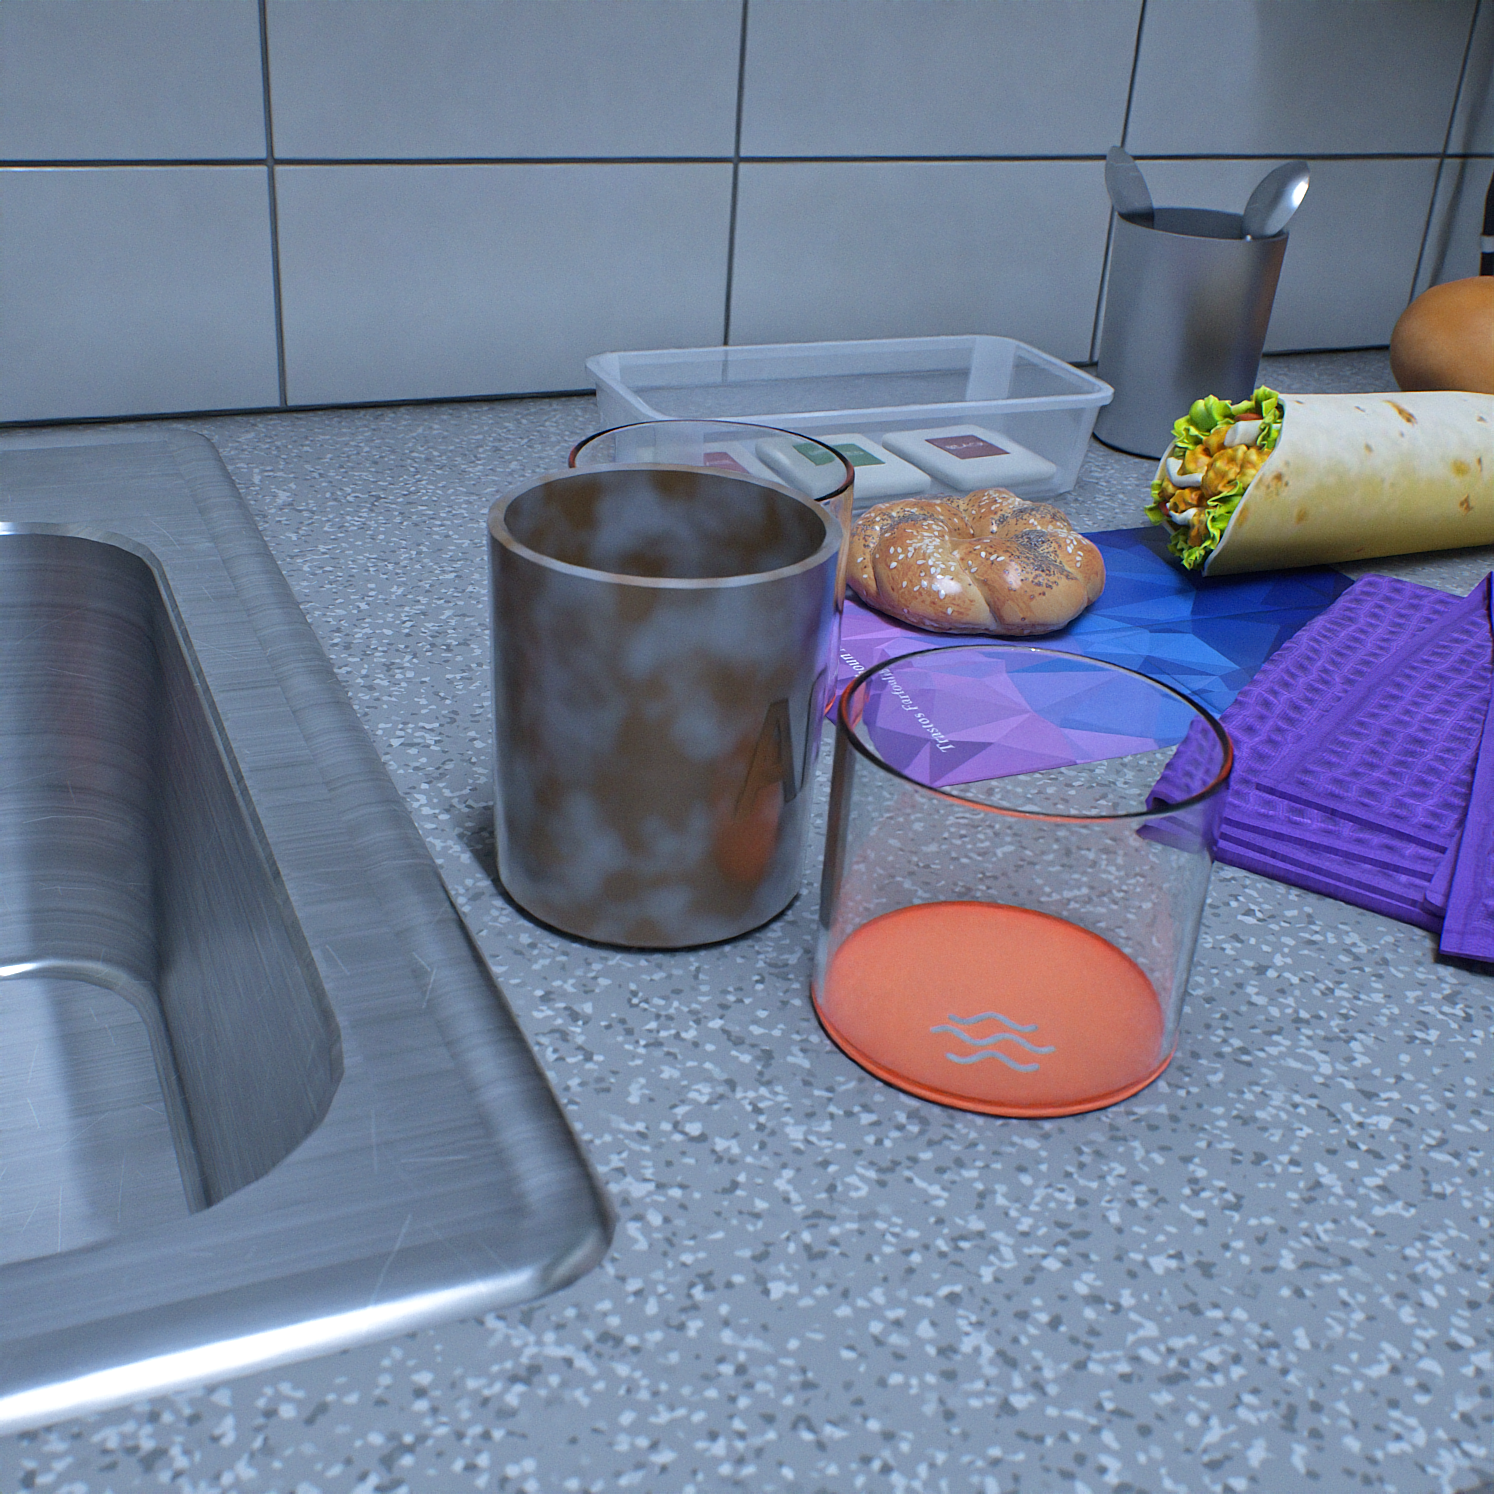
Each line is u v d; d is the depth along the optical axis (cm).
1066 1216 34.7
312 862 44.0
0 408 71.6
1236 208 90.7
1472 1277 33.9
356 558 62.4
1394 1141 37.4
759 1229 33.8
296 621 56.3
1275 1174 36.2
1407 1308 33.0
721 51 76.8
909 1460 29.2
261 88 70.3
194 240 71.8
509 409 79.0
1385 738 52.0
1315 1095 38.6
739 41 77.0
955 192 84.1
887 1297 32.5
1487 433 67.1
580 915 41.4
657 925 41.2
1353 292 96.0
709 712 38.9
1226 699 56.4
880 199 82.8
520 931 42.3
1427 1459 29.9
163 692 59.9
